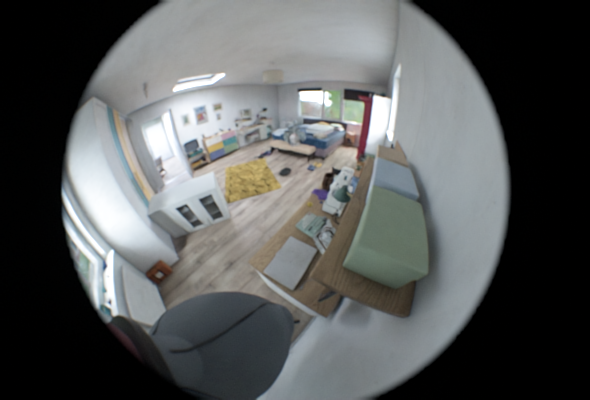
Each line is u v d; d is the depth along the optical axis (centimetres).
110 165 46.7
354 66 183.3
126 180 81.4
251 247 164.4
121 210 63.2
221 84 320.5
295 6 35.4
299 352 40.5
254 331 10.2
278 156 403.4
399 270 12.2
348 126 456.0
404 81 55.3
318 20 54.6
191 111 305.4
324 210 111.4
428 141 26.2
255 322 11.5
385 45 64.4
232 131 419.6
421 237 13.6
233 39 83.0
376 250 14.2
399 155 41.7
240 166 360.7
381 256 13.5
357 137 456.4
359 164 181.5
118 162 66.9
